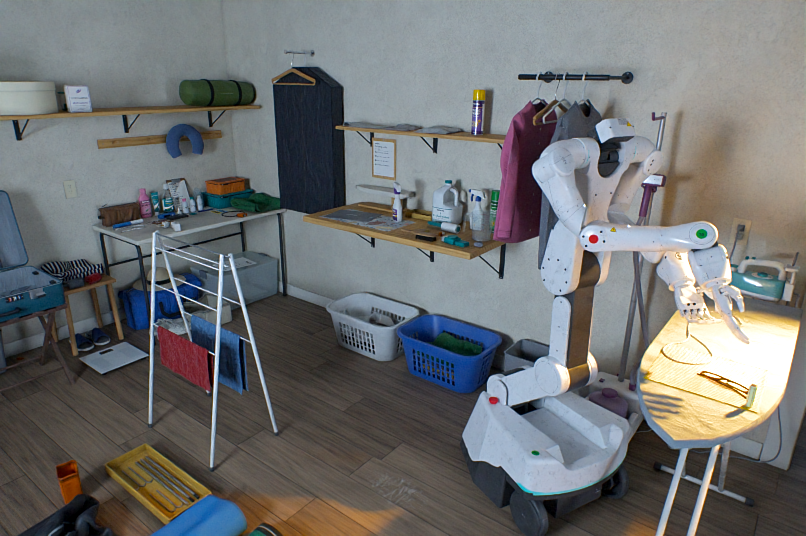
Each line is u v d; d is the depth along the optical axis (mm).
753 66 2272
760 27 2225
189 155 4239
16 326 3541
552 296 3104
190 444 2713
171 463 2514
